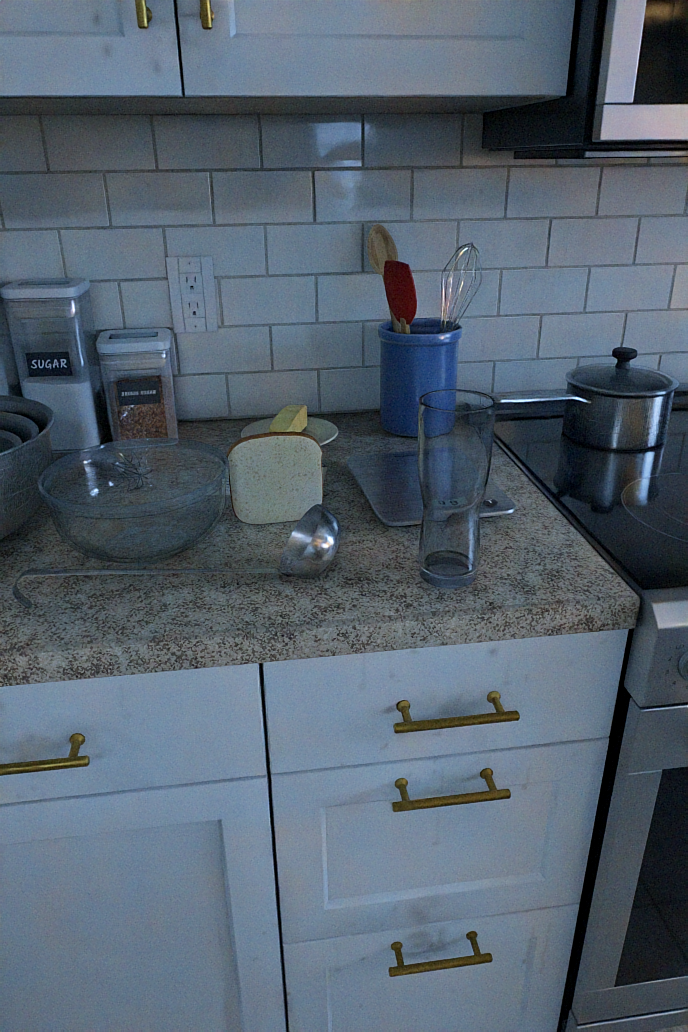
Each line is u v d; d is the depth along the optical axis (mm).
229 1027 961
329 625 704
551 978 1000
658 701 759
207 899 857
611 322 1279
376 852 863
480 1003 1015
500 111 1040
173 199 1104
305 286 1183
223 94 780
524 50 801
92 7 740
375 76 792
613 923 911
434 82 802
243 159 1095
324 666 732
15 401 925
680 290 1272
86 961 872
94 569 738
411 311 1065
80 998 898
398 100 852
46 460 838
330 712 757
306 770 791
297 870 846
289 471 870
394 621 711
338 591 753
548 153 971
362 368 1253
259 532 874
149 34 749
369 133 1103
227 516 915
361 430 1199
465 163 1139
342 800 810
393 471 993
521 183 1163
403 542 848
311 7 765
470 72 803
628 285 1255
